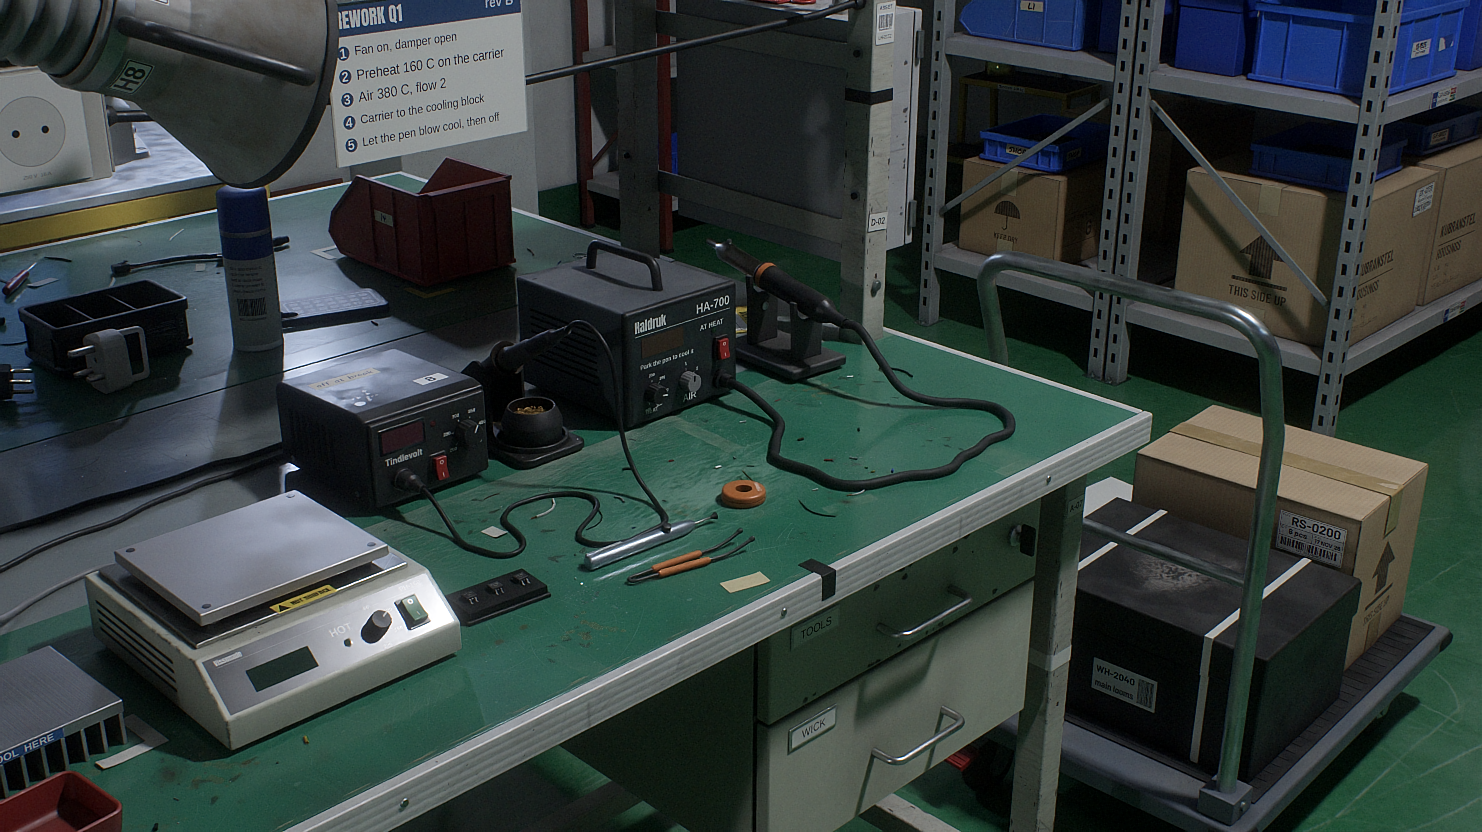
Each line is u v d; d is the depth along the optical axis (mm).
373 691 1235
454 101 1421
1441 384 3980
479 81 1434
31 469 1602
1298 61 3505
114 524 1489
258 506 1341
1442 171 3780
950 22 4062
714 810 1603
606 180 5114
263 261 1869
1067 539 1798
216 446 1655
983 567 1695
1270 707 2175
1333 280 3574
